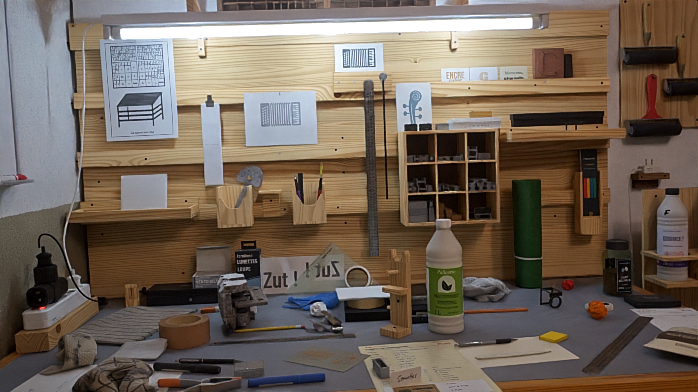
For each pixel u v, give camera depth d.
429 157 1.723
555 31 1.808
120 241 1.802
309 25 1.634
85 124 1.774
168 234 1.808
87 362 1.208
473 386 1.045
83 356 1.208
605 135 1.715
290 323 1.477
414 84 1.796
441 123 1.733
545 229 1.866
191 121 1.789
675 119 1.869
